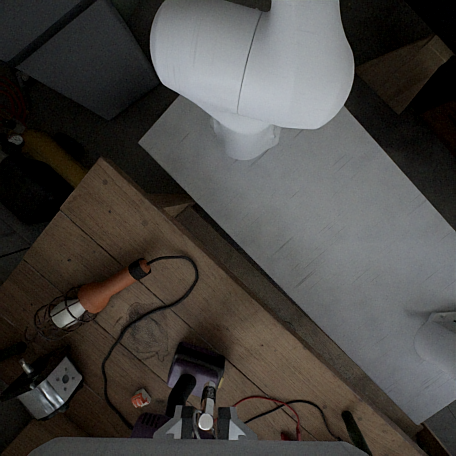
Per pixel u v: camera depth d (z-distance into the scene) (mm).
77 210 540
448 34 781
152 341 583
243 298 550
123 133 1383
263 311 552
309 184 653
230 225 684
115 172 521
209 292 553
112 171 521
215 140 649
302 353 564
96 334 589
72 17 738
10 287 582
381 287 687
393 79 1120
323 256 683
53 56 826
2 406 597
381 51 1234
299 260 689
